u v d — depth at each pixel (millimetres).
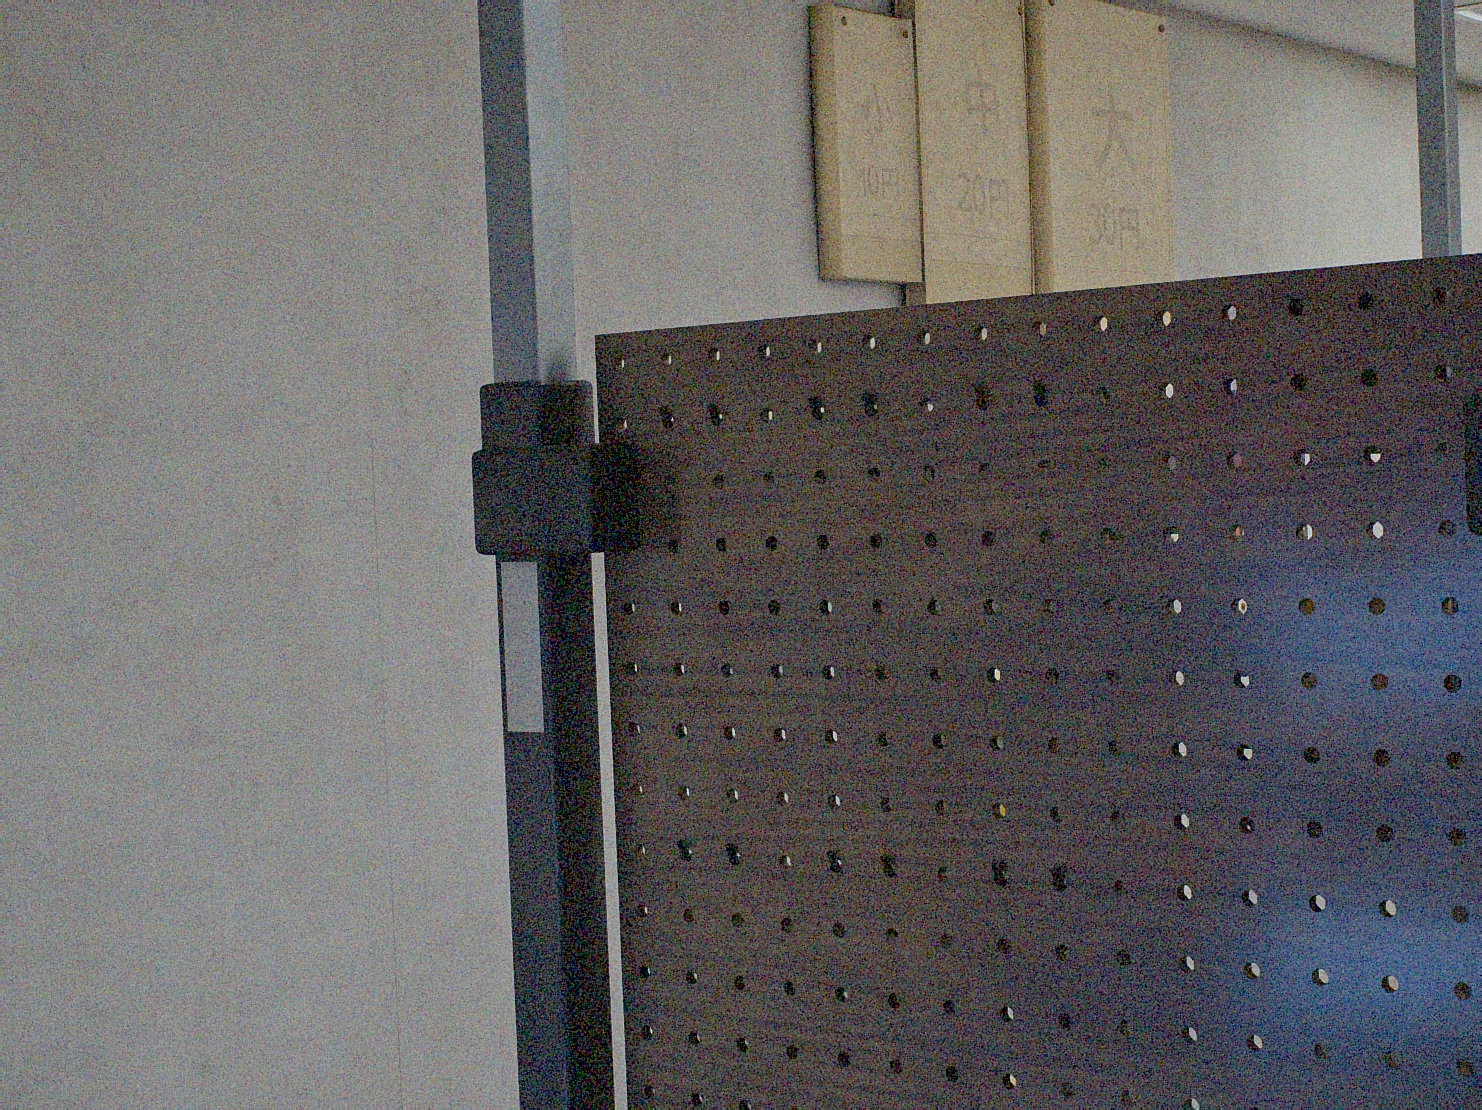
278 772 2239
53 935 2047
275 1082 2231
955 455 919
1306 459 3891
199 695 2170
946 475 921
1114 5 3321
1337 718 830
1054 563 895
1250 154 3756
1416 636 811
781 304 2835
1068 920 898
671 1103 1019
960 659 921
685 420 997
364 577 2324
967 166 3052
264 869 2224
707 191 2732
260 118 2233
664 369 1003
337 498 2299
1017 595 905
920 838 936
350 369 2314
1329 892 835
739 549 983
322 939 2277
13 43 2029
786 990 981
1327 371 826
